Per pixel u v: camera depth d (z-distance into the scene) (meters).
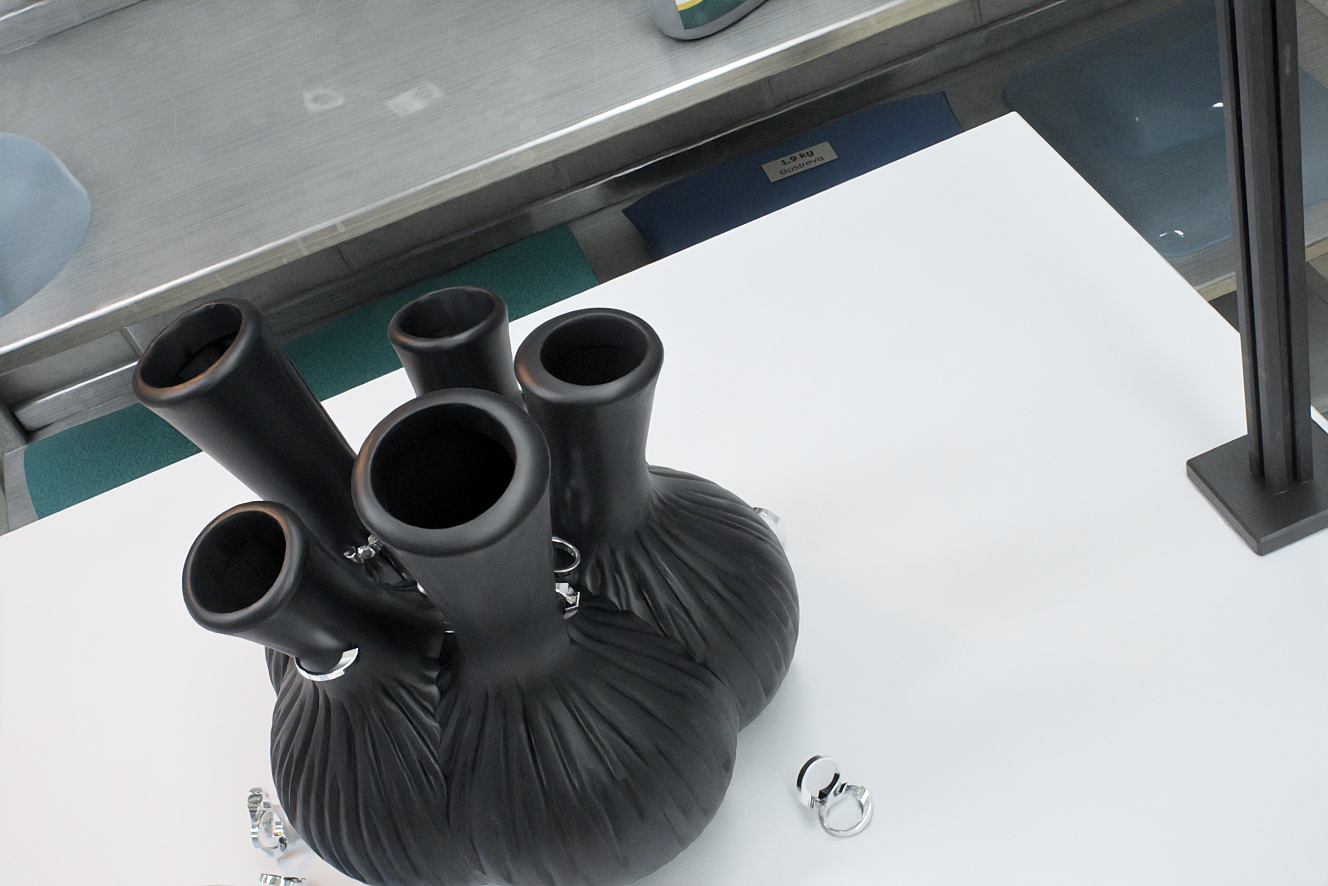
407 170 1.219
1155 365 0.923
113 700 0.939
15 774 0.921
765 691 0.777
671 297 1.051
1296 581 0.813
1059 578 0.846
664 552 0.745
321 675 0.696
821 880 0.768
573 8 1.308
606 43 1.266
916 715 0.813
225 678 0.931
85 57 1.435
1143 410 0.904
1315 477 0.835
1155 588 0.829
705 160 1.733
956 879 0.753
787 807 0.797
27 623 0.995
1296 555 0.823
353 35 1.358
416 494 0.647
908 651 0.838
